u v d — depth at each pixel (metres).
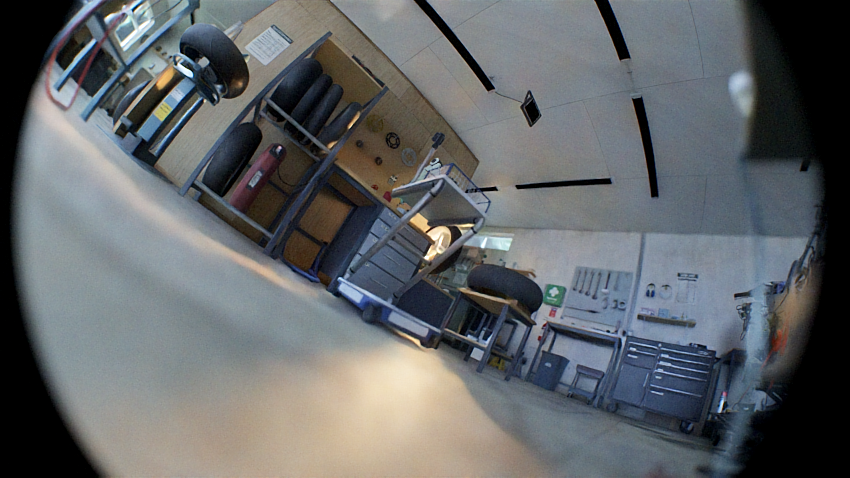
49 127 0.191
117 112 1.128
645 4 1.115
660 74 1.473
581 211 3.605
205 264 0.438
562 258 3.958
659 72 1.466
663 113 1.722
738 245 1.918
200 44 1.018
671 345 1.835
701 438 1.034
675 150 1.911
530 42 1.953
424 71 2.852
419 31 2.375
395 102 2.959
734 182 1.610
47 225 0.092
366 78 2.098
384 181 2.879
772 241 1.508
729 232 2.054
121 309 0.126
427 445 0.240
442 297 2.567
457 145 3.589
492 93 2.691
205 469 0.071
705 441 0.858
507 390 1.122
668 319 2.183
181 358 0.143
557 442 0.418
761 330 0.155
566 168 3.071
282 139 2.212
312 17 2.263
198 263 0.409
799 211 1.048
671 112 1.657
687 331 2.039
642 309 2.530
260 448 0.115
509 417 0.540
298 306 0.684
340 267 2.020
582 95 2.125
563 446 0.395
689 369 1.543
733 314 1.658
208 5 2.884
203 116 1.747
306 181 2.374
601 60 1.724
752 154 0.244
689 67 1.245
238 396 0.154
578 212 3.663
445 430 0.311
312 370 0.306
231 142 1.407
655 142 2.009
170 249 0.350
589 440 0.501
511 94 2.576
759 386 0.527
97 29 0.374
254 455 0.105
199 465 0.071
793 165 0.916
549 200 3.808
